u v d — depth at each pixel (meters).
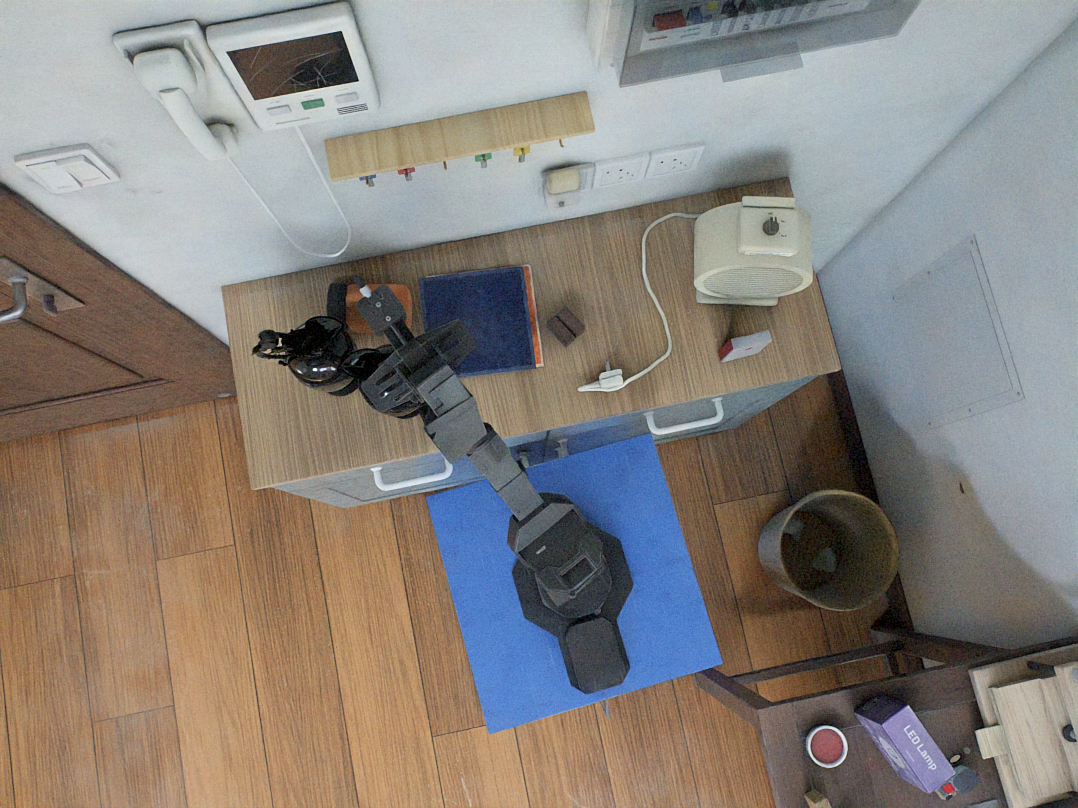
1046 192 1.343
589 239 1.547
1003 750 1.410
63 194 1.116
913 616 2.124
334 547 2.237
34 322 1.549
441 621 2.207
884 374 2.017
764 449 2.290
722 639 2.205
